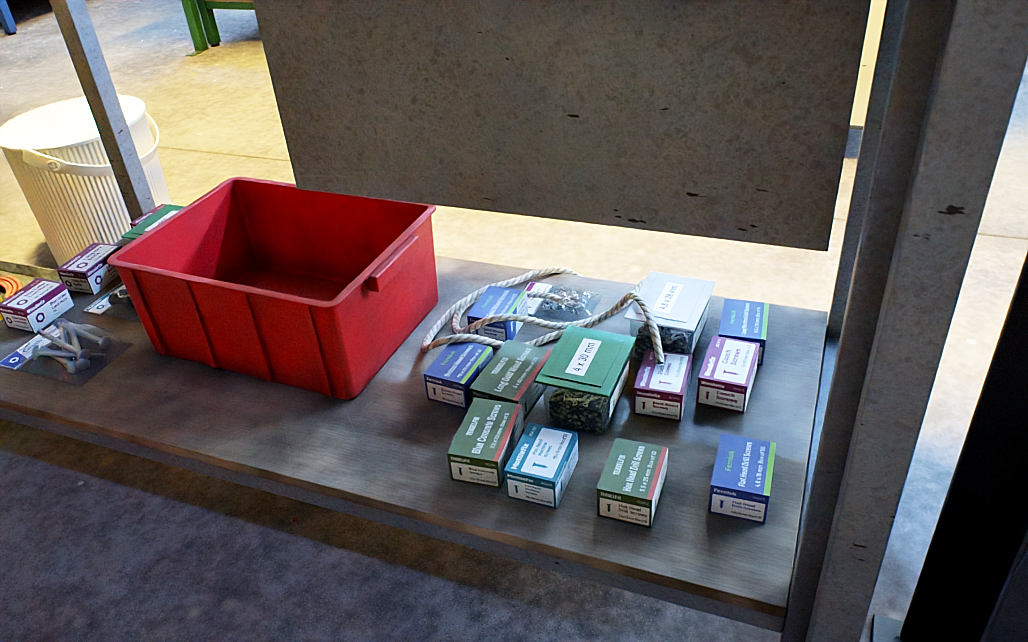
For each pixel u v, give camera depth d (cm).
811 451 102.7
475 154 72.6
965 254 50.3
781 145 62.0
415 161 75.4
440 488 100.0
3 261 184.0
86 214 177.2
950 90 45.6
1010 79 44.2
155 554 121.0
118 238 182.3
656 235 185.7
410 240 117.1
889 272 56.1
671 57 61.4
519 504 96.9
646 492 90.9
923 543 112.1
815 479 72.1
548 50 64.7
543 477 94.0
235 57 325.7
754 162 63.5
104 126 154.2
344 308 107.2
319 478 103.0
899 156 54.4
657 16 60.1
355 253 135.9
